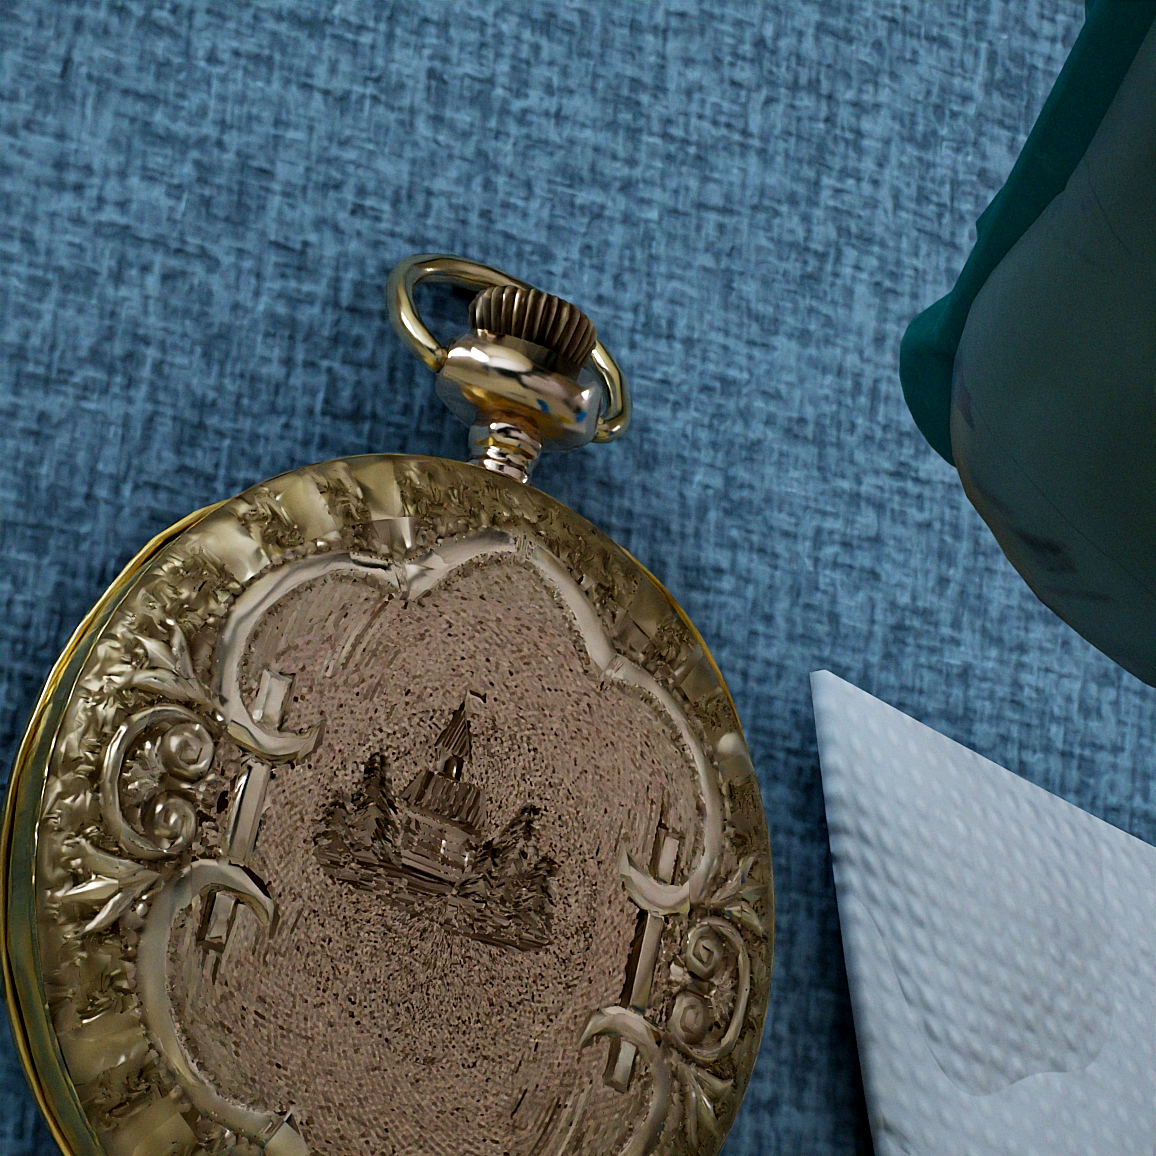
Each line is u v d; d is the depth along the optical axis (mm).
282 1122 140
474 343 154
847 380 172
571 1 167
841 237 173
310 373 158
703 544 166
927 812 166
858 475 171
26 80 153
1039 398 81
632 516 165
